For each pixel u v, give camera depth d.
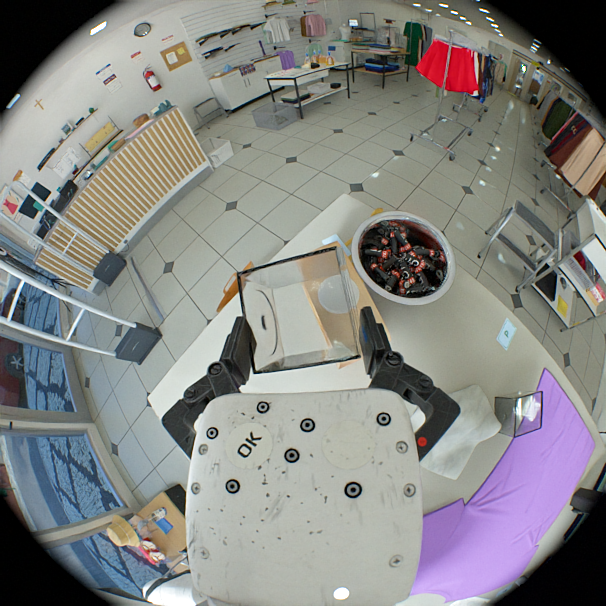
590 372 0.683
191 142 1.609
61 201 1.005
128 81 1.308
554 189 1.330
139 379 1.358
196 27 1.166
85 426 1.147
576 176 0.744
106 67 0.857
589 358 0.727
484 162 1.584
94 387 1.406
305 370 0.395
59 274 1.240
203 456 0.071
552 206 1.263
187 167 1.779
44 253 1.003
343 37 2.425
